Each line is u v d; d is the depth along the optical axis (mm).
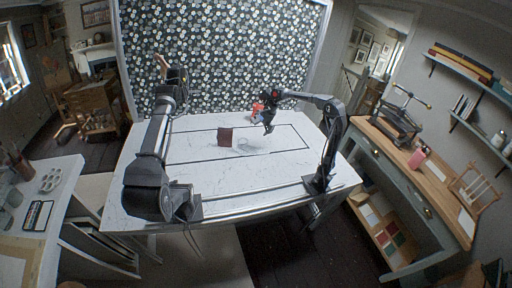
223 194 713
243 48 989
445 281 635
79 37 1884
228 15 823
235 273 1040
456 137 805
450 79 779
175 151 892
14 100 1094
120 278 766
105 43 2105
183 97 475
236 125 1156
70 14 1520
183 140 970
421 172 839
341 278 1037
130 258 871
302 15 921
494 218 441
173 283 899
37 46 1391
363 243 1279
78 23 1714
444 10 619
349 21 1599
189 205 573
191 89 599
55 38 1754
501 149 441
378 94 2753
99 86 1418
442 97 880
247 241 1256
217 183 774
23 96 1290
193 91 595
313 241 1298
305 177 835
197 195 679
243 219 716
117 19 600
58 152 1507
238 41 949
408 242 1072
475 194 633
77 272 561
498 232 379
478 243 522
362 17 2854
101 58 2338
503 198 397
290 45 1053
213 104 1197
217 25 846
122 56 741
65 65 1301
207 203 685
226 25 861
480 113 587
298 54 1114
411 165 858
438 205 627
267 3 825
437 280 657
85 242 560
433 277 724
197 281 949
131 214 254
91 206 1158
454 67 645
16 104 1119
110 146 1799
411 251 998
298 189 804
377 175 1645
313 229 1366
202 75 1029
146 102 1013
